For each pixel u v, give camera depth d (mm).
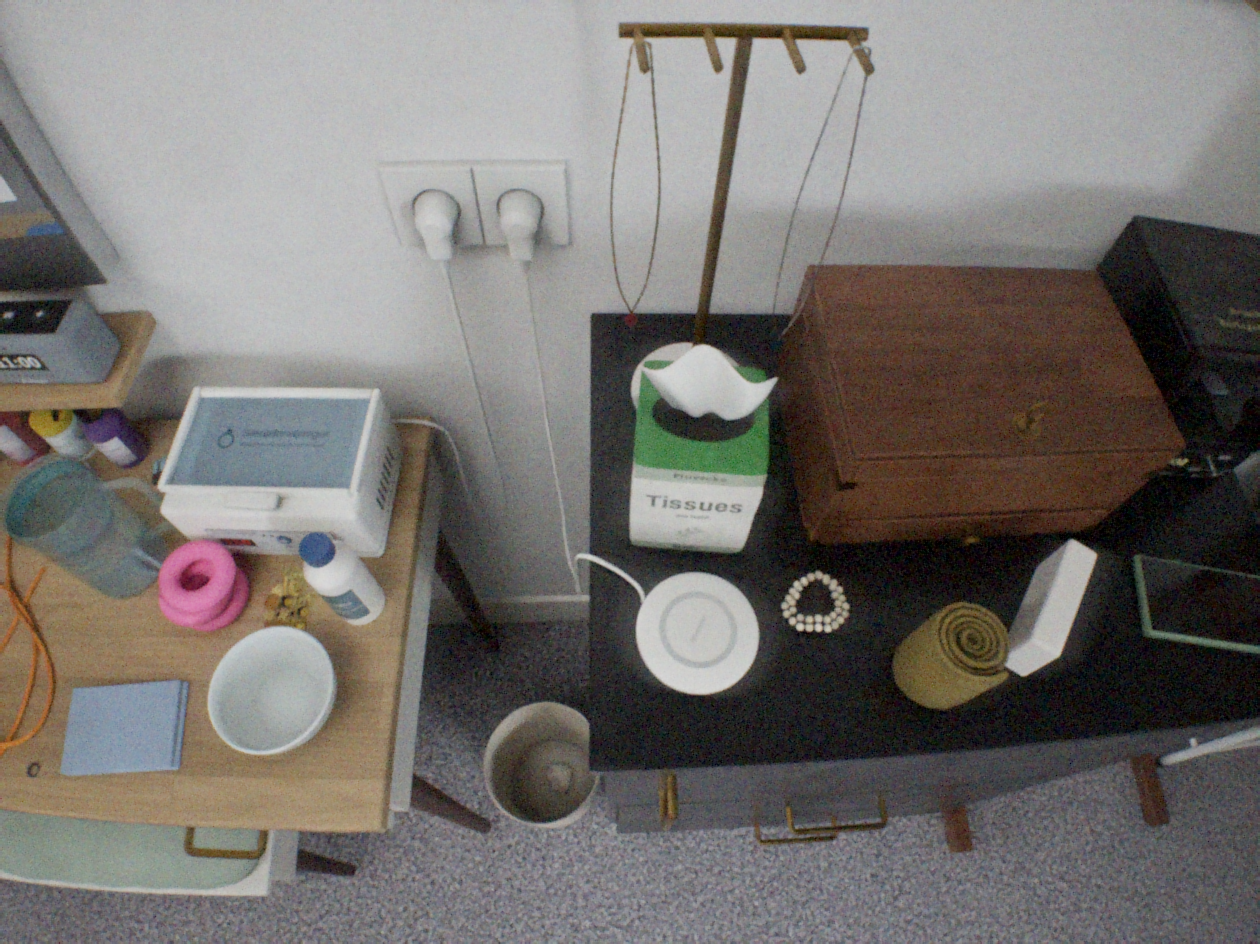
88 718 625
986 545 598
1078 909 1253
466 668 1432
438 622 1466
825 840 1133
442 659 1438
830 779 696
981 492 529
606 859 1271
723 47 497
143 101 493
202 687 662
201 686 663
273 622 699
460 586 1134
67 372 608
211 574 682
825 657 541
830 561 582
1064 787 1370
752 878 1267
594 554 573
